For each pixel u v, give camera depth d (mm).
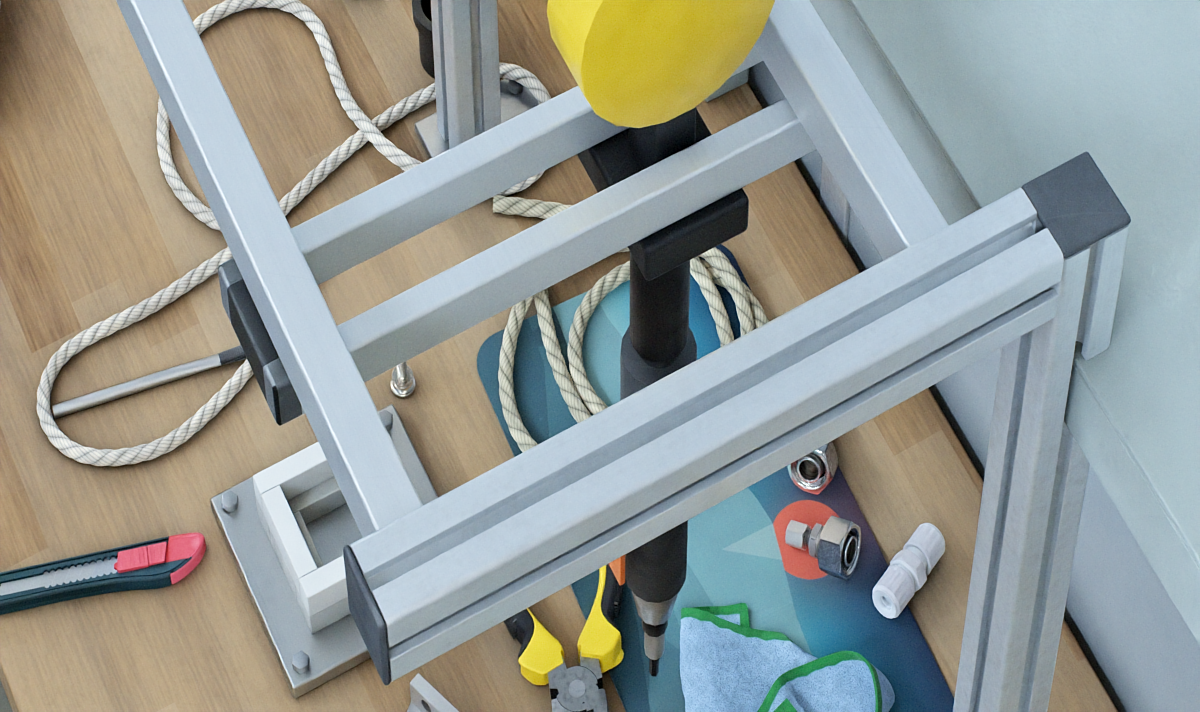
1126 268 1531
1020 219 1443
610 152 1549
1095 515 2092
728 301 2311
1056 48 1604
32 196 2369
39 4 2470
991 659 1670
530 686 2145
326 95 2418
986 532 1622
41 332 2302
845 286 1423
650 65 1466
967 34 1609
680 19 1456
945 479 2231
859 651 2155
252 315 1464
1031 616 1639
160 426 2258
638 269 1586
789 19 1513
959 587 2184
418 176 1506
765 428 1390
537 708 2136
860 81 1645
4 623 2171
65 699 2140
